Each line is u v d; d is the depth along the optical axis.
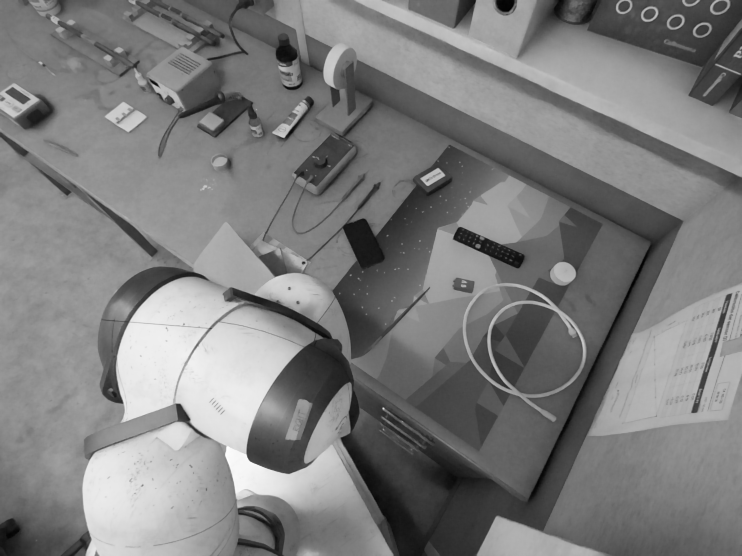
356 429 1.719
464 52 0.962
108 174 1.127
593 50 0.584
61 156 1.151
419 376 0.913
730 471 0.412
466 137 1.159
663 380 0.602
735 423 0.444
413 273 1.014
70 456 1.667
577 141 0.969
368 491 1.503
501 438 0.864
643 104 0.543
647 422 0.583
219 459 0.336
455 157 1.161
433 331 0.955
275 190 1.112
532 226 1.072
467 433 0.866
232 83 1.271
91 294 1.951
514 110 1.004
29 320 1.896
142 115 1.208
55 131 1.187
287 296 0.408
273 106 1.234
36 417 1.726
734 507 0.384
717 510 0.399
